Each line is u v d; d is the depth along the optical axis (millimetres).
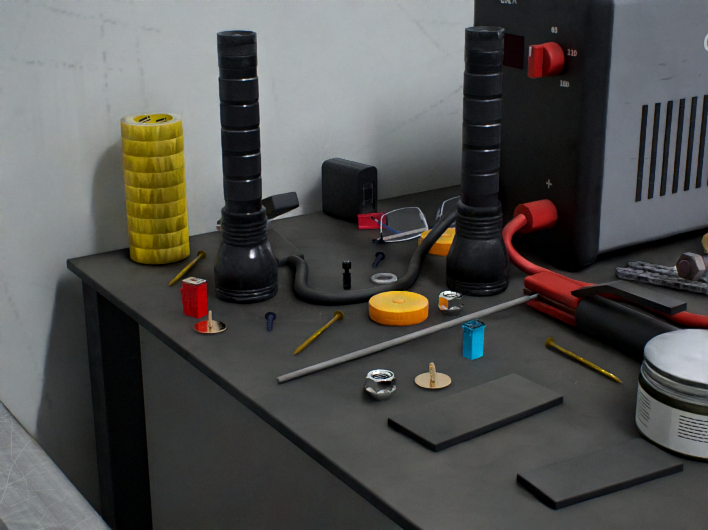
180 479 1318
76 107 1136
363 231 1226
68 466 1237
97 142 1157
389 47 1313
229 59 975
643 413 791
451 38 1356
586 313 947
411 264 1096
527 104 1105
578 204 1074
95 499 1266
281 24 1232
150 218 1118
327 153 1306
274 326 985
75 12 1110
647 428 788
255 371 901
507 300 1038
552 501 711
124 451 1187
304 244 1187
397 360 918
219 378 895
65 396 1213
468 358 920
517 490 733
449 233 1173
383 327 981
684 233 1166
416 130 1364
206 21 1185
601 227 1095
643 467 747
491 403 833
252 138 1000
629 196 1103
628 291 912
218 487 1349
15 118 1107
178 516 1330
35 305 1168
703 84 1116
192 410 1302
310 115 1281
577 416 827
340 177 1247
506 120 1134
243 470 1362
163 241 1126
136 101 1167
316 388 872
